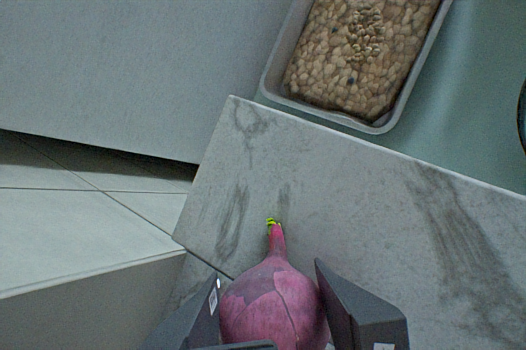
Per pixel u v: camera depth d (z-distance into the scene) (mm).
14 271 169
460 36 415
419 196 213
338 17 476
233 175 272
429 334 203
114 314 229
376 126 441
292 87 495
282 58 488
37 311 171
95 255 214
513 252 190
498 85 392
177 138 489
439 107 416
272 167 258
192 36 434
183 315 152
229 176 273
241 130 273
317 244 237
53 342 190
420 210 212
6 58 267
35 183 292
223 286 265
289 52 495
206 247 275
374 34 449
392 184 221
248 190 265
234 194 270
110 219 280
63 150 442
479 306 194
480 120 396
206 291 176
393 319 127
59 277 180
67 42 302
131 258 229
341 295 151
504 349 187
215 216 275
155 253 252
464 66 409
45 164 354
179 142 496
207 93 509
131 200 353
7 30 260
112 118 376
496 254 193
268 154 261
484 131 393
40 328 177
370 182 227
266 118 265
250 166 266
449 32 420
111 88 360
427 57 428
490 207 197
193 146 531
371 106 446
